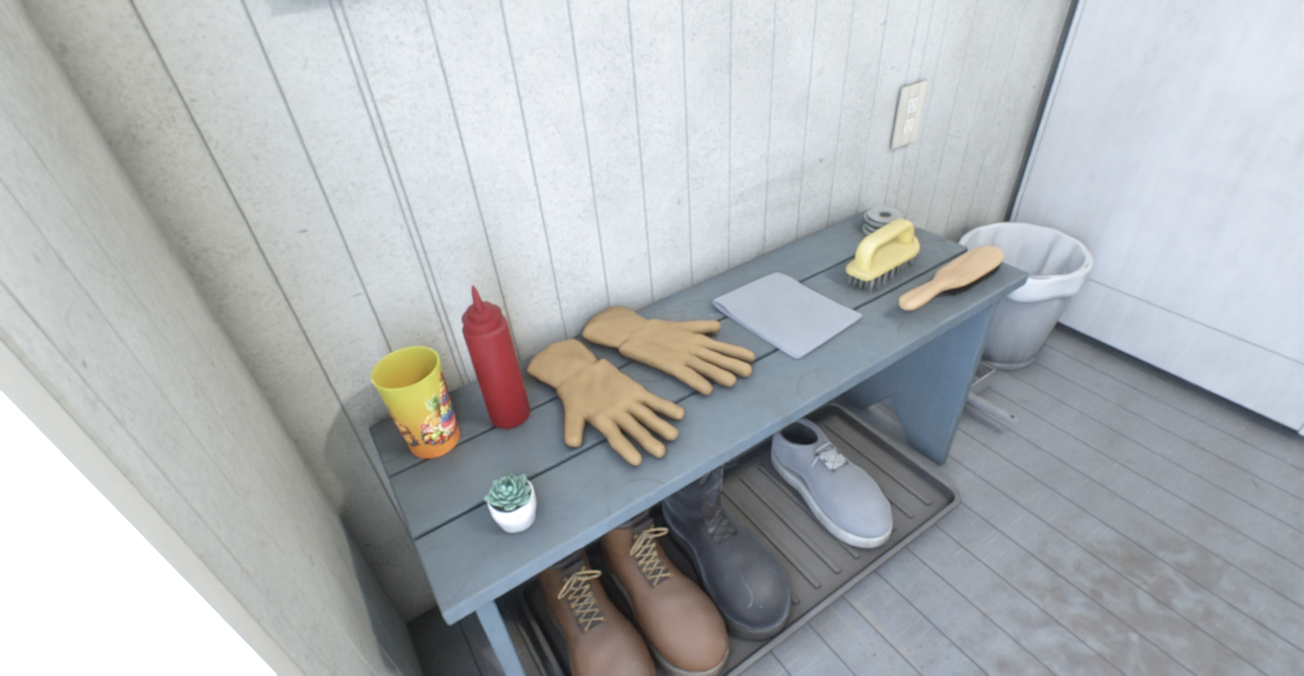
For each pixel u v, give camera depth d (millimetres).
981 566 1093
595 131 827
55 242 347
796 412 803
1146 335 1403
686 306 1003
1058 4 1267
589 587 974
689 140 920
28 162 361
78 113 509
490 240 820
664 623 959
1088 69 1298
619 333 917
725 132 950
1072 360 1493
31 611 287
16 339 262
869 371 859
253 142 622
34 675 303
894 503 1202
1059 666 953
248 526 459
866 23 1001
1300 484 1173
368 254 741
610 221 913
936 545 1133
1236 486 1180
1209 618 992
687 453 754
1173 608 1009
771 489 1257
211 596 346
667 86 855
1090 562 1083
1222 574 1047
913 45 1088
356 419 840
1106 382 1426
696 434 778
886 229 981
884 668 971
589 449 773
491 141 756
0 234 290
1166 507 1157
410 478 758
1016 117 1389
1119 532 1125
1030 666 957
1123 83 1256
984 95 1280
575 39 752
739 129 963
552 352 890
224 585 372
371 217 722
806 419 1261
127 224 504
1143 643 970
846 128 1097
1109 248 1398
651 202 938
